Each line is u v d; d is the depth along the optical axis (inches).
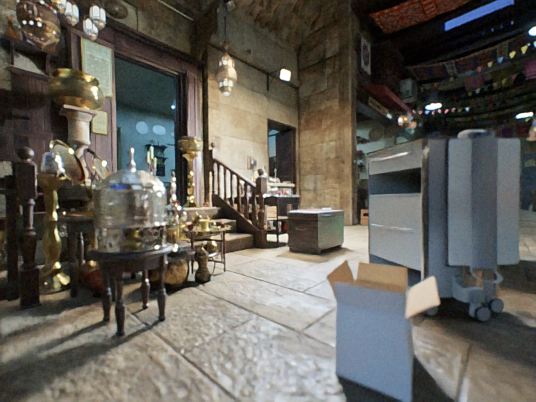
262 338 41.37
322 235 103.68
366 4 205.27
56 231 67.65
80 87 97.99
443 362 35.12
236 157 184.11
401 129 306.97
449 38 259.36
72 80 96.74
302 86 235.98
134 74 198.83
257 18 196.05
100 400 29.19
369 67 220.94
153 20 146.41
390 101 238.50
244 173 189.81
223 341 40.67
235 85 183.35
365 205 289.56
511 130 429.97
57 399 29.59
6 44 101.67
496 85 248.24
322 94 221.69
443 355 36.63
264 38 205.39
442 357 36.18
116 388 30.92
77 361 36.27
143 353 37.76
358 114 279.11
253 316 49.25
